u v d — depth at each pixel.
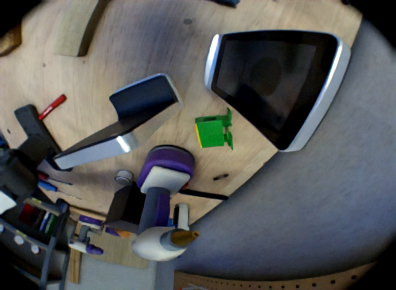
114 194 0.368
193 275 0.330
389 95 0.072
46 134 0.212
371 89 0.097
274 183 0.255
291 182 0.216
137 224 0.257
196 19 0.113
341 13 0.064
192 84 0.173
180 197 0.373
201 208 0.425
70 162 0.078
